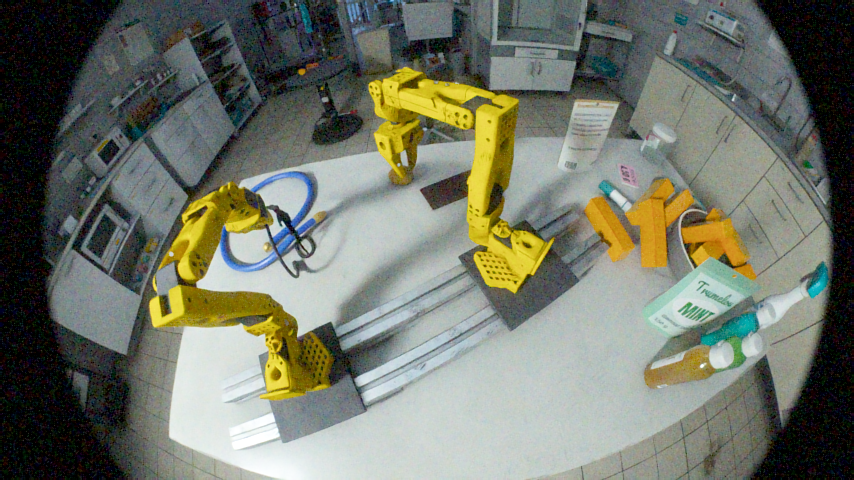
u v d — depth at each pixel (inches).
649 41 69.12
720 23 30.76
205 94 74.18
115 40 30.01
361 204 22.29
